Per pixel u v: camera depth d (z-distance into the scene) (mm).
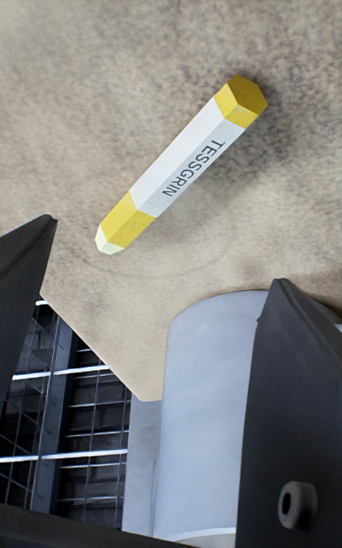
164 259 260
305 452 90
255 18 170
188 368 265
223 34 175
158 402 528
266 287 274
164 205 214
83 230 247
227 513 223
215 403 248
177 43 178
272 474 99
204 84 189
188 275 269
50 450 1643
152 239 250
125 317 298
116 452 534
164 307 290
